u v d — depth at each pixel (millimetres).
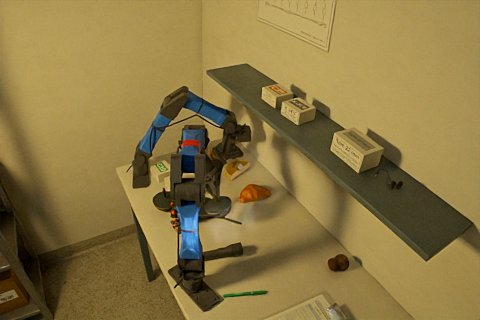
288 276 1145
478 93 673
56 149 1768
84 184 1975
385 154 967
